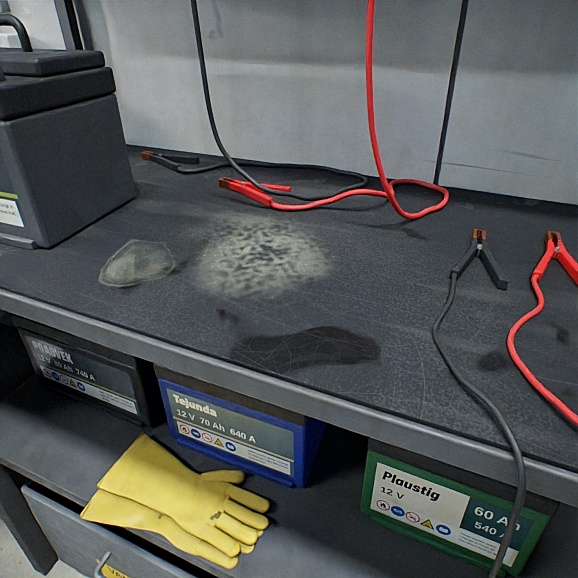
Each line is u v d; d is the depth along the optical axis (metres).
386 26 0.615
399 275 0.451
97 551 0.834
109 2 0.770
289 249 0.500
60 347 0.769
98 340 0.403
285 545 0.608
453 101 0.627
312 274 0.453
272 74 0.715
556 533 0.620
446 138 0.655
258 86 0.735
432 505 0.569
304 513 0.647
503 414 0.297
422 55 0.614
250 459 0.694
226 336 0.369
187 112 0.815
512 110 0.602
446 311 0.391
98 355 0.732
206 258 0.483
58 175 0.494
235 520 0.624
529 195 0.646
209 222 0.563
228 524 0.618
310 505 0.658
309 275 0.452
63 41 0.850
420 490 0.565
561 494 0.270
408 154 0.689
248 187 0.636
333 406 0.316
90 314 0.396
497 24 0.562
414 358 0.345
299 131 0.744
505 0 0.547
